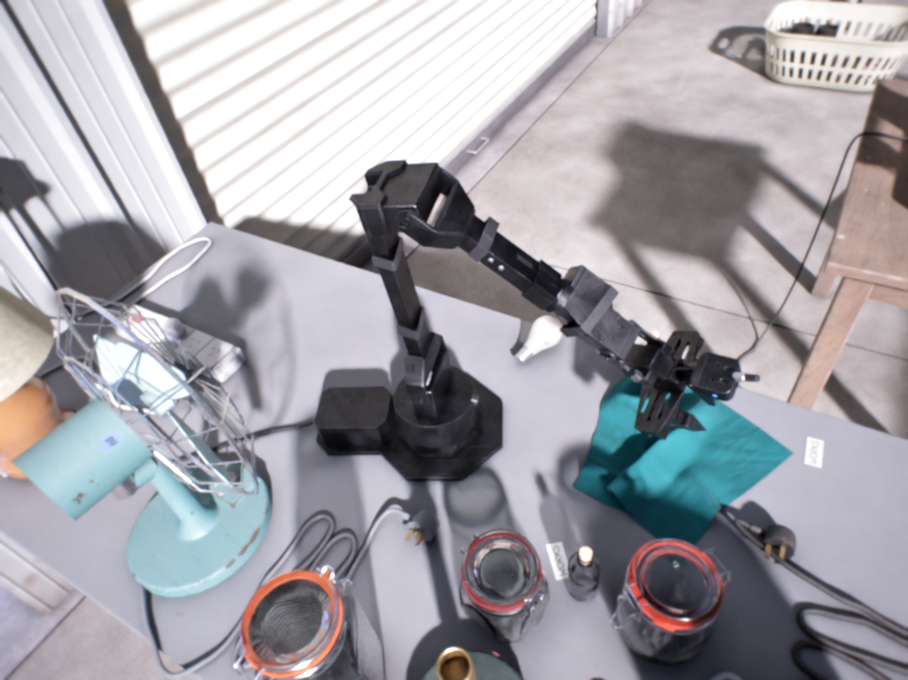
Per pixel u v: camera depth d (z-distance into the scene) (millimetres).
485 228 700
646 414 807
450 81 2715
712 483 878
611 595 787
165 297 1302
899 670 695
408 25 2354
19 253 1312
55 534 927
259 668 553
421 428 904
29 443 960
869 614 736
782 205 2570
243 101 1808
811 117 3040
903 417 1808
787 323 2108
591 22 3945
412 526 854
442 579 822
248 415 1053
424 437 915
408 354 853
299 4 1886
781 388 1921
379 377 1086
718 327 2125
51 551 908
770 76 3336
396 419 944
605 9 3875
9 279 1213
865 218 1325
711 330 2118
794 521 832
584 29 3875
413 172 691
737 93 3286
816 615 748
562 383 1037
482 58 2919
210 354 1115
